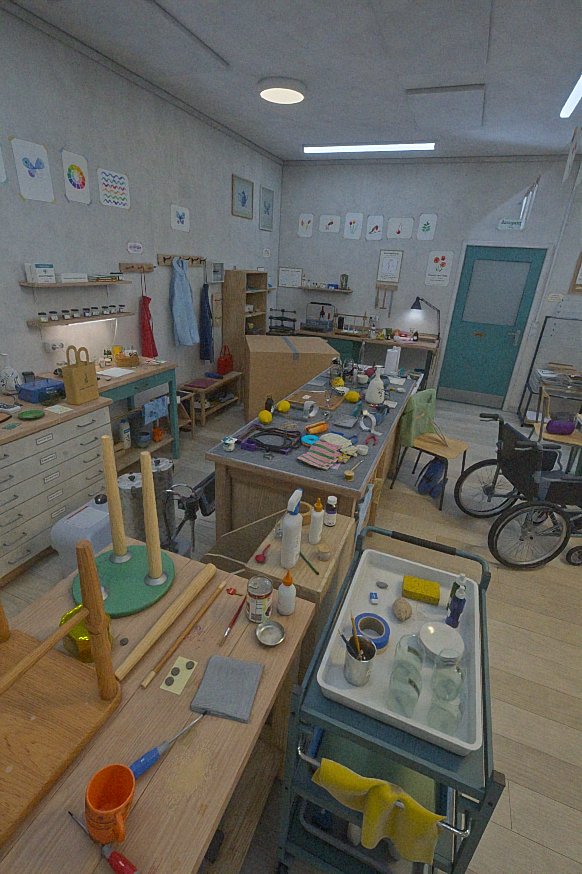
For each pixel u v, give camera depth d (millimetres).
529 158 4642
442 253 5307
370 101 3391
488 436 4761
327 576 1360
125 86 3109
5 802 739
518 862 1333
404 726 908
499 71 2745
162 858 706
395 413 2598
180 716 923
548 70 2690
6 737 836
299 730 961
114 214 3251
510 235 4969
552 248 4847
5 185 2476
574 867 1330
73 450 2461
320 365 4113
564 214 4709
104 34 2522
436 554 2743
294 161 5585
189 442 4131
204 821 755
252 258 5428
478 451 4348
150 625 1142
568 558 2693
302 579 1341
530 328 5222
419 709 965
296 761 1109
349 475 1744
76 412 2411
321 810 1224
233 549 1985
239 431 2185
